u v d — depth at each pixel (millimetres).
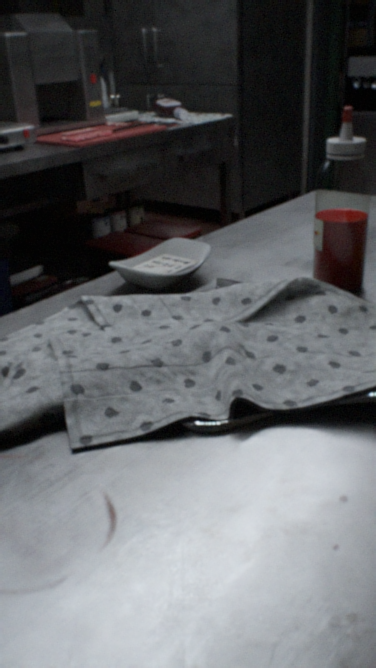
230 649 324
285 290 701
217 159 2744
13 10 5186
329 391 513
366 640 326
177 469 460
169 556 384
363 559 375
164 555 385
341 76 5516
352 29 5330
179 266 801
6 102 2298
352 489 432
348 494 428
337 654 319
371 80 4410
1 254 2241
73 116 2541
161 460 471
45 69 2325
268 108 4039
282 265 847
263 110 4003
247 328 606
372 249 891
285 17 3943
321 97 4370
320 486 436
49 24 2325
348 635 329
